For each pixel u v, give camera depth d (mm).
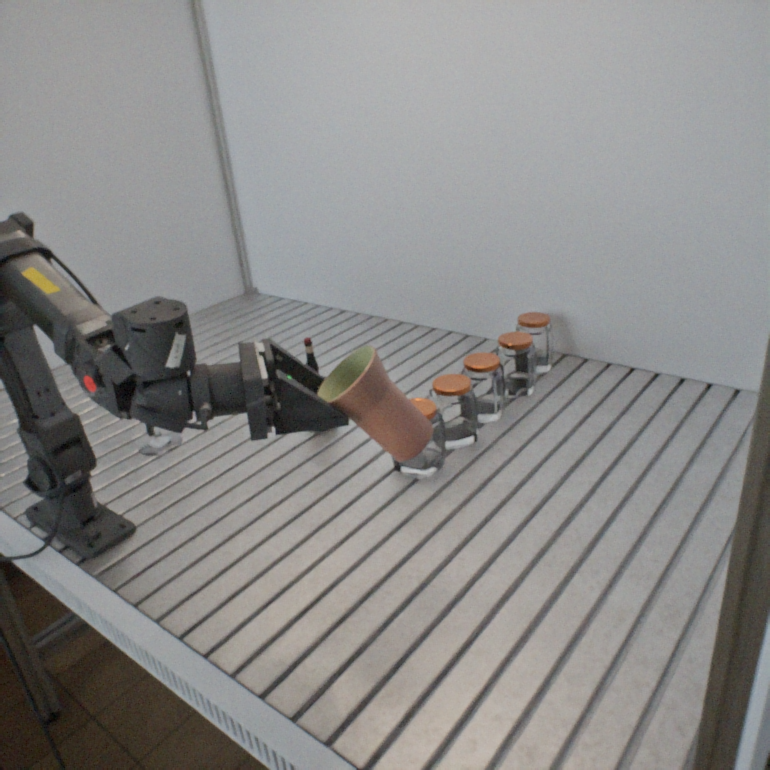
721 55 992
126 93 1515
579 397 1191
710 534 843
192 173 1692
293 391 693
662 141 1088
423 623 751
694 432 1057
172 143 1631
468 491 967
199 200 1725
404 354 1426
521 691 662
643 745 601
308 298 1777
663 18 1019
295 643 741
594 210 1203
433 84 1302
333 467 1054
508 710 644
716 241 1097
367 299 1643
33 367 857
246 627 769
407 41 1300
